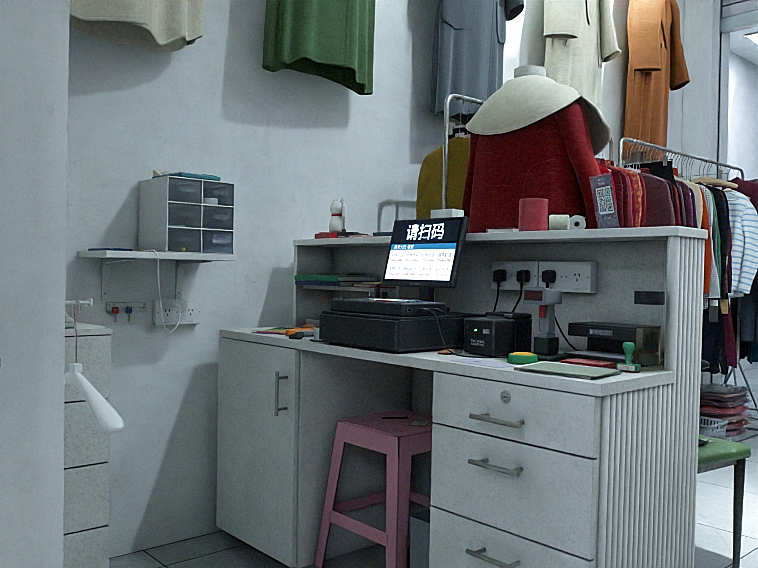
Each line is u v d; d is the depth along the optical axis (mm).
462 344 2028
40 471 1051
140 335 2432
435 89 3151
